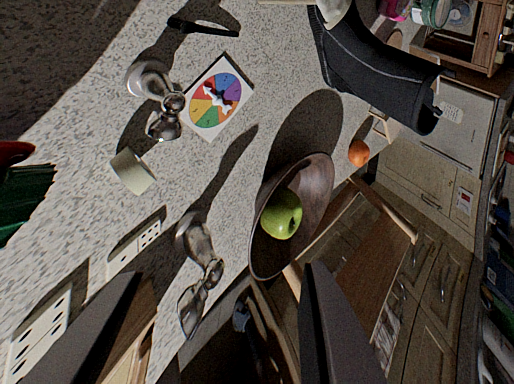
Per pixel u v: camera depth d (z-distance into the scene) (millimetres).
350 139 828
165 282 493
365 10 758
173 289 506
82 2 336
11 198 265
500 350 1898
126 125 395
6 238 264
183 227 476
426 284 1838
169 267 491
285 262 607
